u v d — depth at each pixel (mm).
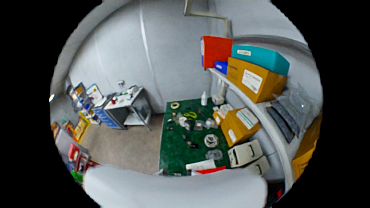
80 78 749
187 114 868
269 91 176
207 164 434
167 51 1066
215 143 551
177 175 367
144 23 618
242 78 269
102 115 1132
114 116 1250
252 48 162
